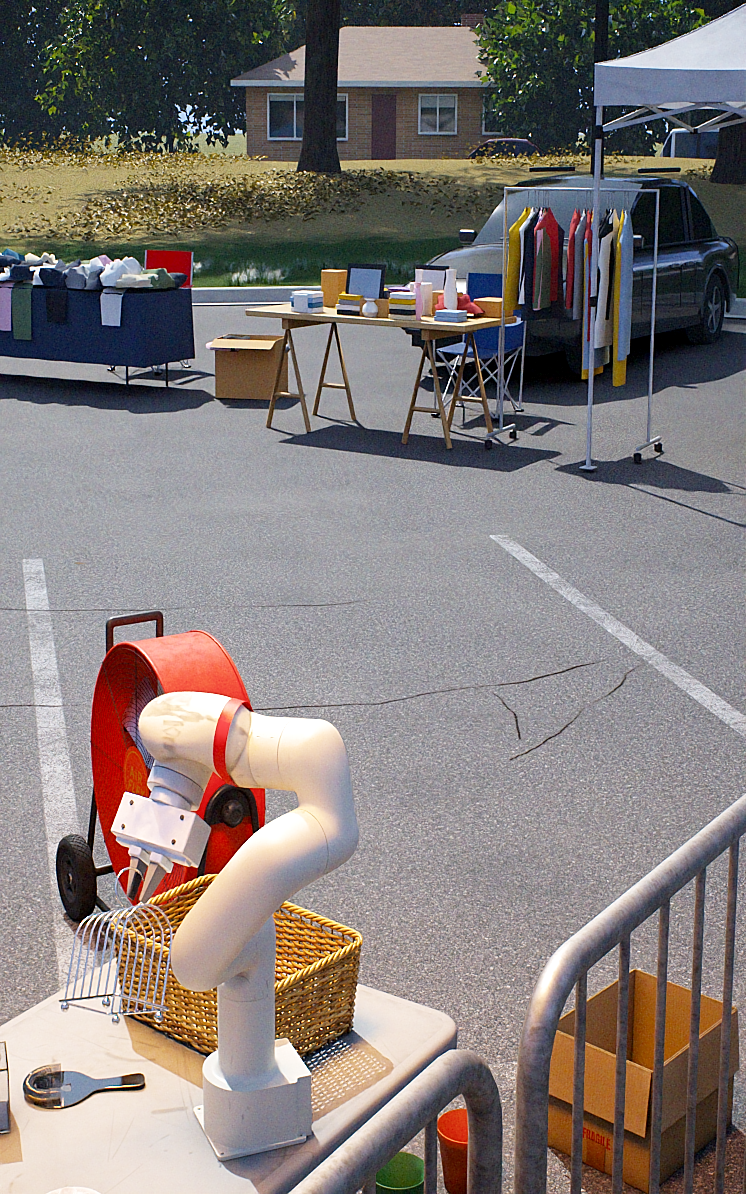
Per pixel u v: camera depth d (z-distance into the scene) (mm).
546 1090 1889
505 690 6993
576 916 4944
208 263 23737
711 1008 3897
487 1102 1760
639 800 5824
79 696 6889
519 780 6001
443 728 6532
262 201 29862
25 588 8559
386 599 8389
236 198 30241
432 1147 1684
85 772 6056
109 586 8607
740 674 7224
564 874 5228
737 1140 3840
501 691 6980
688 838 5507
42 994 4476
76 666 7285
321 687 7019
